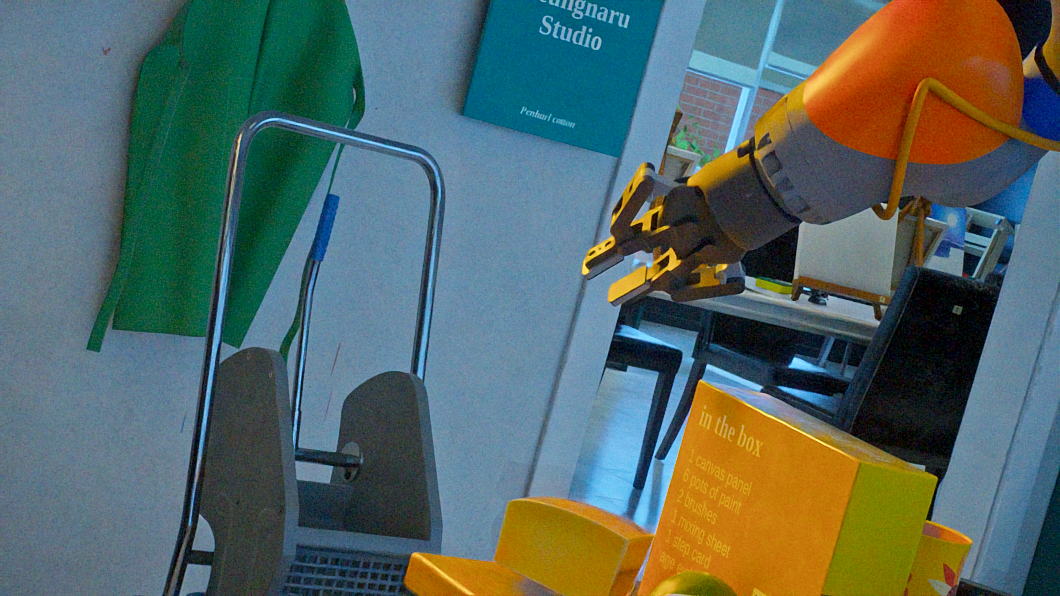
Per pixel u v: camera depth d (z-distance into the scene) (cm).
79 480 330.3
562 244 368.0
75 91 315.8
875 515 133.9
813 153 145.7
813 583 134.5
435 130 349.6
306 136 326.9
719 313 720.5
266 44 321.5
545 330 370.3
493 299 363.1
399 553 251.5
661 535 153.9
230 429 255.7
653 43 366.7
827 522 134.5
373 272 349.5
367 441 269.6
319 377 348.6
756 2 1271.2
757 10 1272.9
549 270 367.8
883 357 581.9
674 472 154.1
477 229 358.2
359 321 350.2
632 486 662.6
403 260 352.0
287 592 245.6
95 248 323.0
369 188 345.6
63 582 332.8
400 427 263.9
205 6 317.7
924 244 703.6
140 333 330.1
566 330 372.6
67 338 324.0
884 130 142.2
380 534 263.6
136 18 318.2
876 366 582.2
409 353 356.7
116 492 334.1
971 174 144.8
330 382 350.0
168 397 335.1
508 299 364.7
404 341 355.7
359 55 328.7
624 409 839.6
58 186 317.7
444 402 362.6
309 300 268.0
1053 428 443.8
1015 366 440.3
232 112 318.5
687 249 156.2
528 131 351.8
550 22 349.0
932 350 589.2
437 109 348.9
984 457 443.1
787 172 147.1
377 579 253.1
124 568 337.8
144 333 330.5
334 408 351.5
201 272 319.6
